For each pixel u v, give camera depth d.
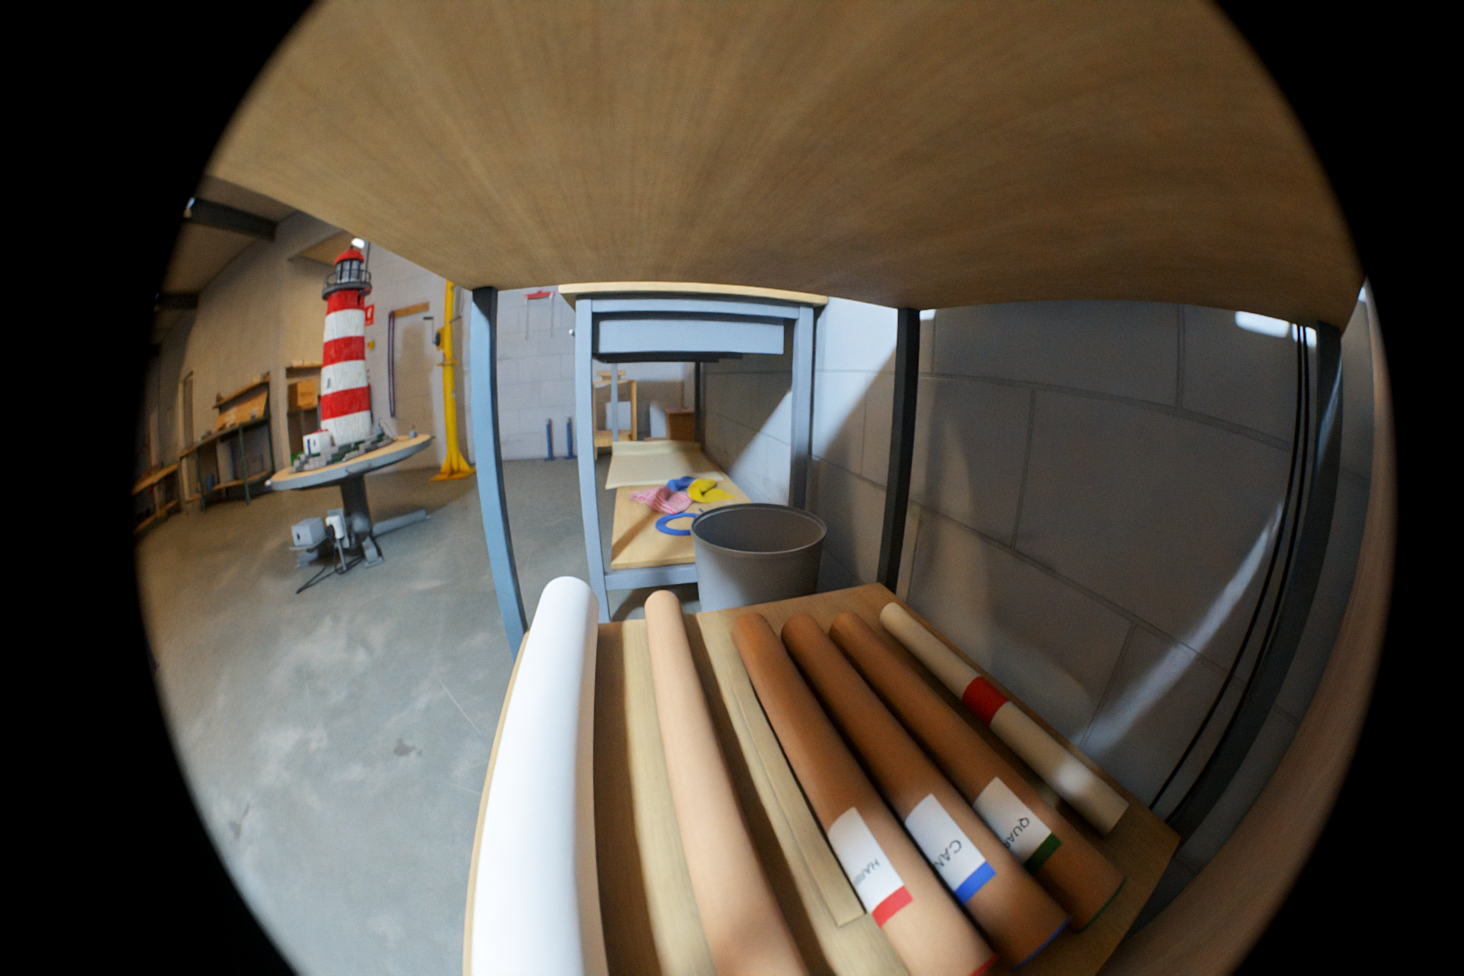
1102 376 0.356
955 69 0.092
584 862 0.189
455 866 0.351
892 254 0.352
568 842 0.191
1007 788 0.248
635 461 2.302
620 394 3.618
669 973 0.156
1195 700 0.217
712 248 0.369
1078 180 0.133
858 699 0.377
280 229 1.289
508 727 0.267
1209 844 0.120
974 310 0.551
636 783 0.322
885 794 0.293
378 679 0.666
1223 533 0.208
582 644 0.409
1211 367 0.208
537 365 3.269
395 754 0.496
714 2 0.072
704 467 2.192
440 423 3.018
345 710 0.518
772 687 0.404
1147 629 0.301
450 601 1.100
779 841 0.275
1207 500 0.230
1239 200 0.050
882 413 0.831
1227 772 0.119
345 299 1.039
